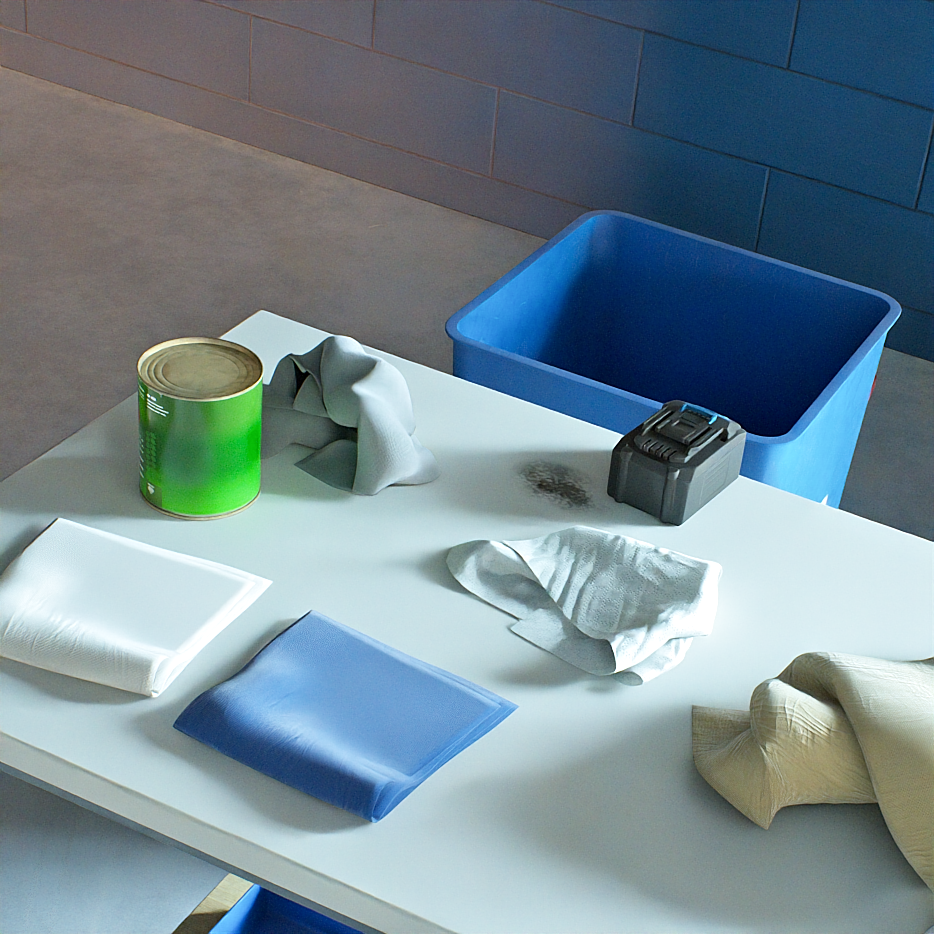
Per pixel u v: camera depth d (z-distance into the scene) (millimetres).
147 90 4388
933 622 1634
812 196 3814
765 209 3870
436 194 4187
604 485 1749
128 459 1692
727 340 2572
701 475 1699
